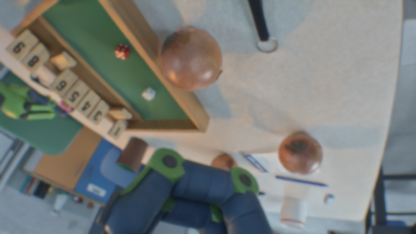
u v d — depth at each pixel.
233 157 0.546
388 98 0.257
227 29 0.243
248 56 0.268
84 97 0.395
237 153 0.520
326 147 0.394
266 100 0.328
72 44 0.321
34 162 1.677
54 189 2.017
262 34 0.225
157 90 0.368
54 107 0.387
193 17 0.241
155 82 0.350
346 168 0.441
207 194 0.084
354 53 0.222
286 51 0.246
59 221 2.016
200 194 0.083
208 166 0.090
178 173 0.078
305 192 0.628
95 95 0.413
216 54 0.225
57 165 1.745
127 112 0.437
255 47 0.253
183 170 0.080
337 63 0.239
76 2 0.249
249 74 0.293
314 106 0.311
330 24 0.204
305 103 0.311
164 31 0.268
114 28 0.273
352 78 0.250
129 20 0.235
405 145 1.408
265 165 0.521
